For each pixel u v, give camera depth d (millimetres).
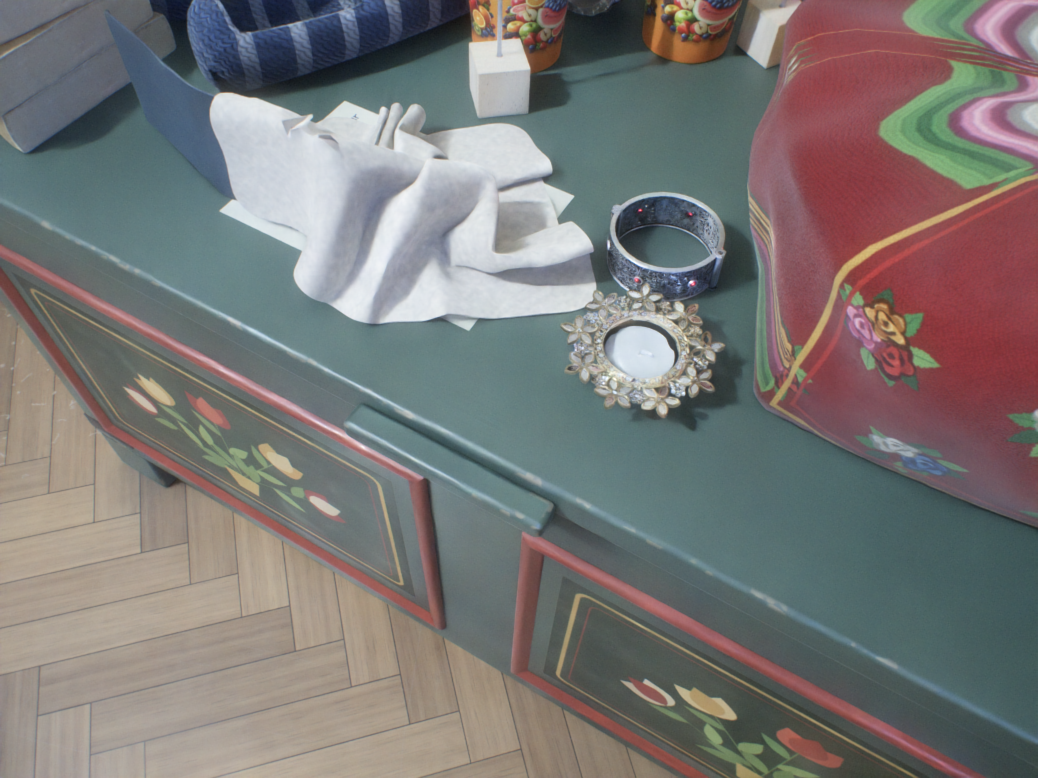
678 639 494
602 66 595
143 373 656
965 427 322
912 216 331
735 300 473
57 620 852
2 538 901
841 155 351
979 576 382
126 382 700
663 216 498
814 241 355
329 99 563
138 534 909
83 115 545
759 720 523
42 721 796
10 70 488
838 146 354
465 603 667
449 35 610
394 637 855
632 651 550
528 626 618
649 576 452
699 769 672
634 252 491
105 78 548
